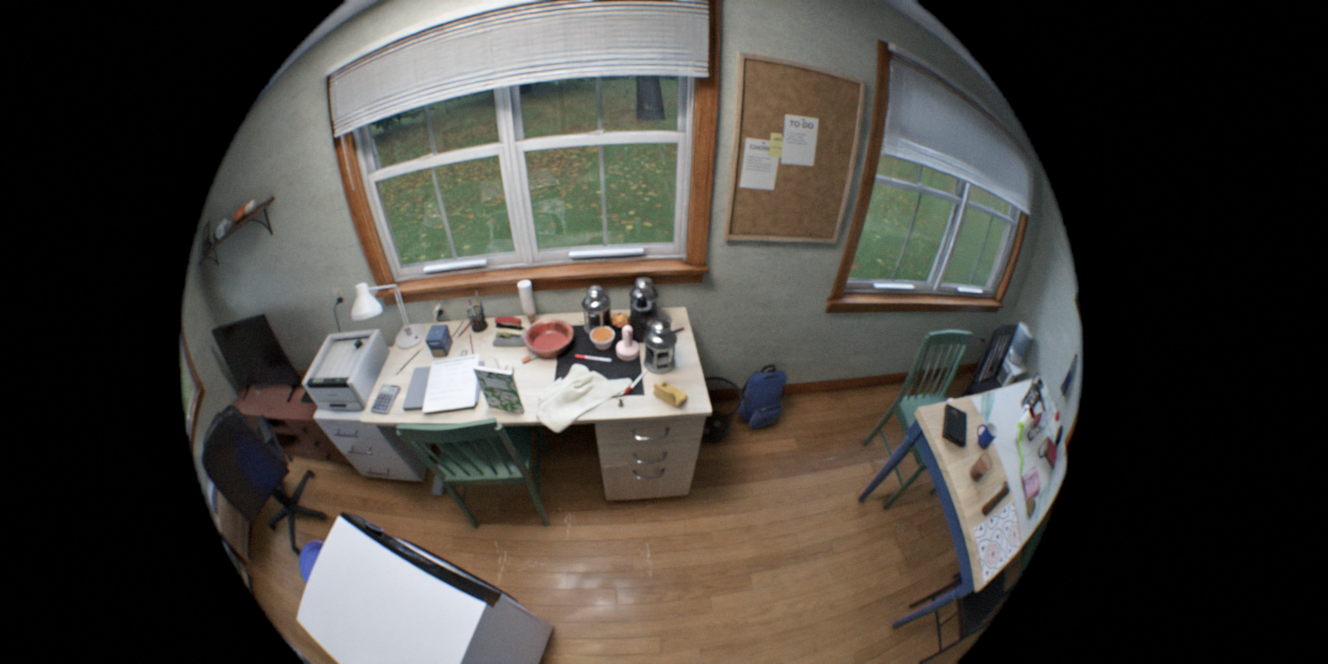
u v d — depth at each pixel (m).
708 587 1.566
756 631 1.381
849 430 2.160
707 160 1.381
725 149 1.362
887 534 1.638
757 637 1.358
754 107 1.228
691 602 1.517
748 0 0.922
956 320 2.041
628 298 1.830
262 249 1.365
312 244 1.435
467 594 0.825
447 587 0.833
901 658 1.061
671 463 1.664
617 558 1.689
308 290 1.607
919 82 0.996
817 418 2.243
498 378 1.284
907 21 0.789
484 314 1.715
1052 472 0.869
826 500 1.843
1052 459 0.896
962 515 0.963
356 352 1.617
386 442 1.650
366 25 0.774
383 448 1.687
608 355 1.611
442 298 1.731
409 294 1.695
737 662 1.277
